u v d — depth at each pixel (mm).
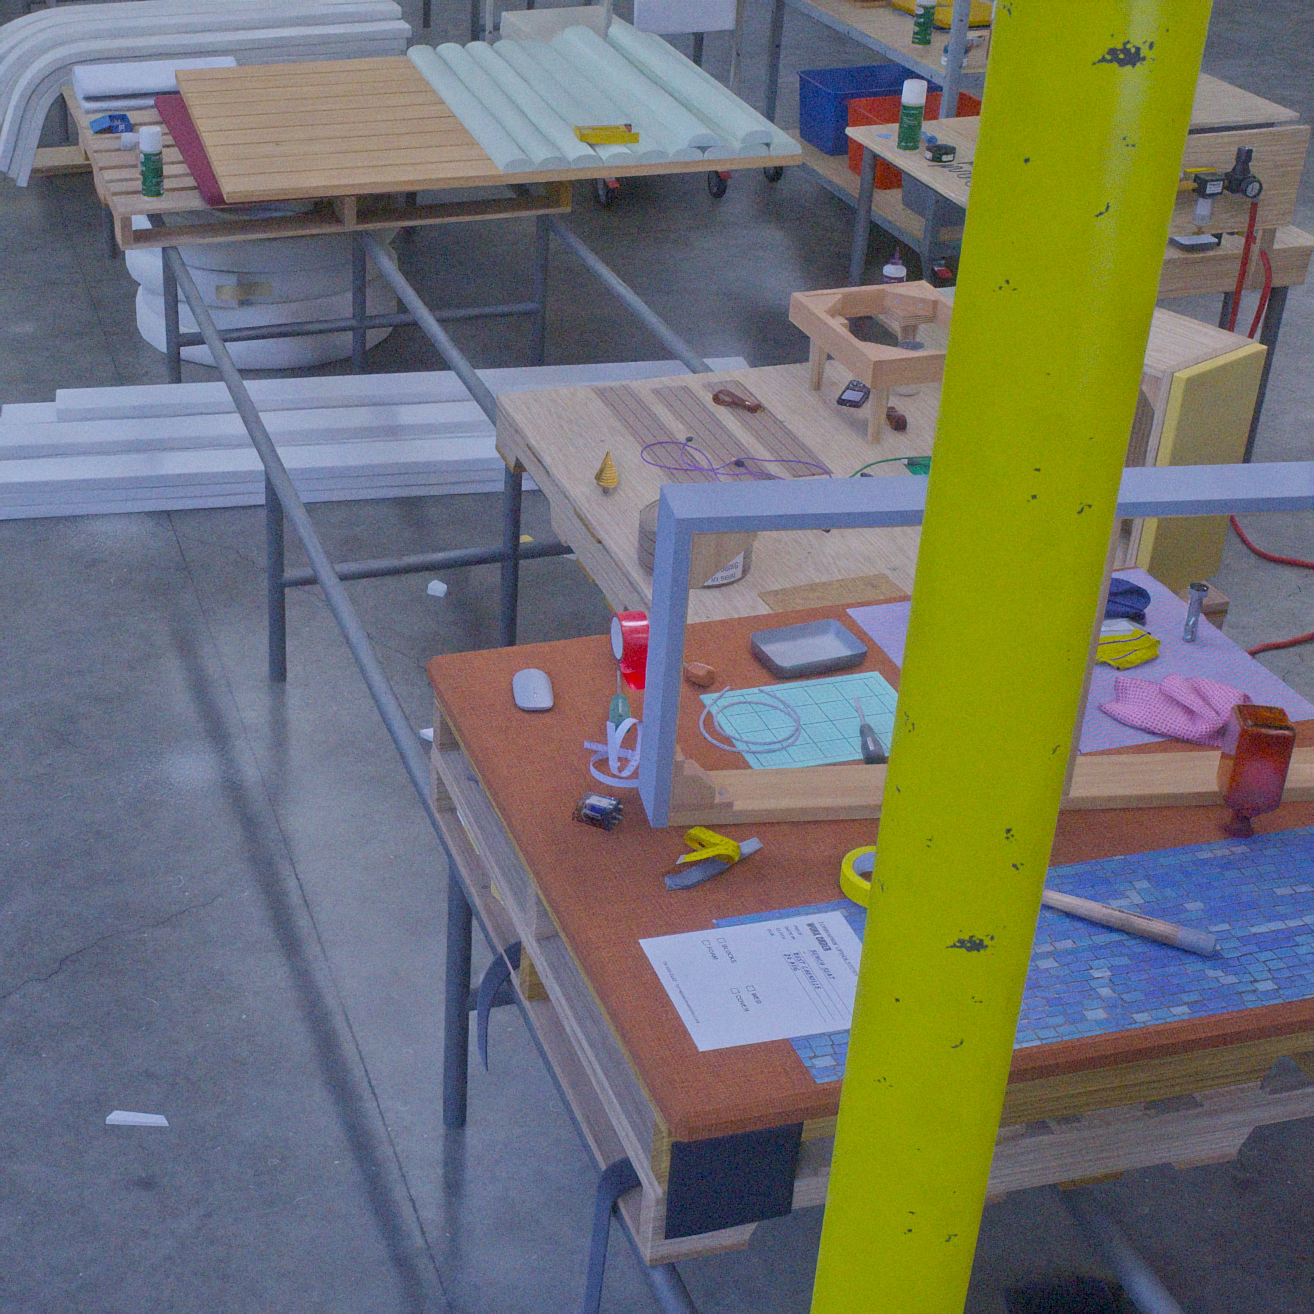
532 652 3341
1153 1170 3486
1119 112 1132
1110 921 2681
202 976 3976
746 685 3240
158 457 5788
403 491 5792
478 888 3226
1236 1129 2683
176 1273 3323
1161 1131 2653
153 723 4780
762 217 7882
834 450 4339
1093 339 1195
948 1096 1463
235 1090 3696
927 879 1392
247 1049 3791
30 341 6889
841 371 4713
